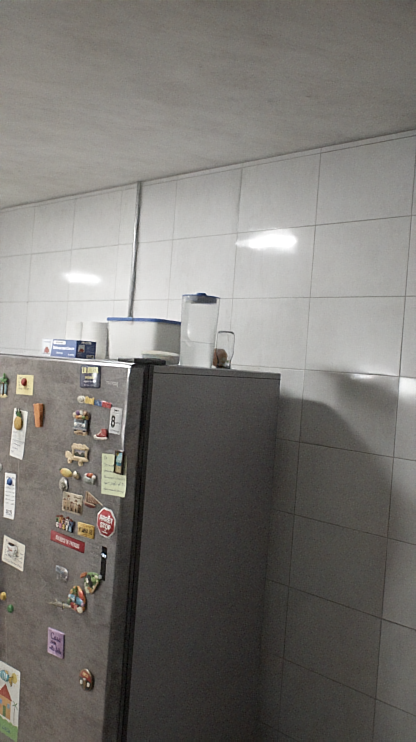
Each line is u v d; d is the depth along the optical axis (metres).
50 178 2.960
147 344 2.200
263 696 2.342
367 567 2.097
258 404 2.141
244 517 2.120
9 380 2.116
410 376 2.031
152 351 2.080
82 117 2.168
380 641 2.055
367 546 2.100
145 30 1.563
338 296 2.216
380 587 2.064
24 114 2.180
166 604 1.875
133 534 1.783
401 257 2.071
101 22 1.540
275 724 2.302
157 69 1.768
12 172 2.907
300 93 1.854
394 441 2.058
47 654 1.910
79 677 1.797
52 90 1.962
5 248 3.647
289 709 2.266
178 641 1.921
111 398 1.774
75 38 1.628
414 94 1.806
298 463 2.290
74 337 2.972
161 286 2.796
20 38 1.649
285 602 2.299
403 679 2.000
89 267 3.133
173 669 1.912
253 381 2.115
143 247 2.883
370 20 1.446
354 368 2.162
